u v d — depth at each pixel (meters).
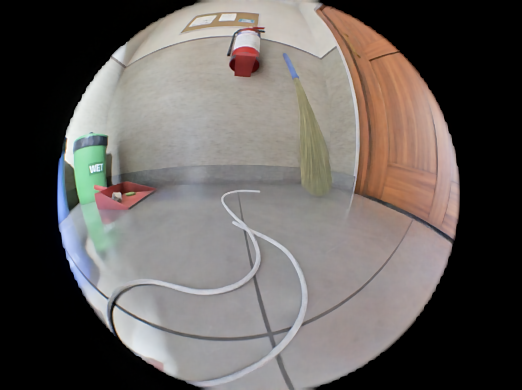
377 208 0.297
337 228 0.201
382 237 0.144
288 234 0.190
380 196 0.380
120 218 0.158
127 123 0.336
